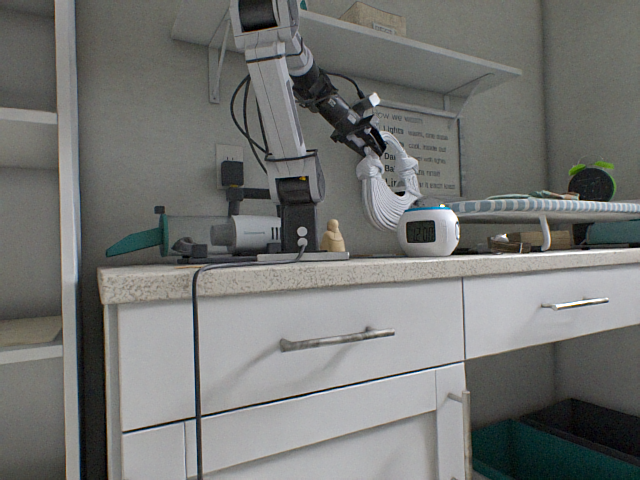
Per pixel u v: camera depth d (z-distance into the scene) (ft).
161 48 3.290
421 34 4.583
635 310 2.975
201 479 1.400
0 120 1.826
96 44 3.075
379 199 3.160
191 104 3.389
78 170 2.822
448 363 2.152
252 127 3.631
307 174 2.418
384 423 1.917
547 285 2.507
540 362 5.308
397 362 1.959
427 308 2.055
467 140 4.878
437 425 2.069
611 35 4.865
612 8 4.850
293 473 1.720
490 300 2.269
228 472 1.593
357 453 1.869
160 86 3.279
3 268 2.729
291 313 1.709
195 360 1.403
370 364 1.887
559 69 5.412
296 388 1.711
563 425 5.081
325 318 1.783
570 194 3.266
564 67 5.355
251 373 1.622
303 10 3.081
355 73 4.079
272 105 2.192
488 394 4.846
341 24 3.236
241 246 2.954
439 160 4.617
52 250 2.860
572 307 2.420
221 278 1.557
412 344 2.005
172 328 1.489
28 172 2.806
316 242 2.395
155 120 3.255
